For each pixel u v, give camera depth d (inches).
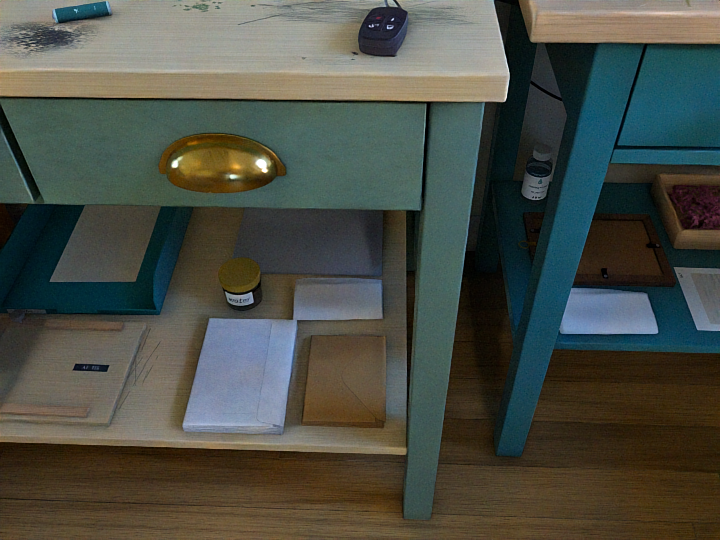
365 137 20.45
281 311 41.24
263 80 18.97
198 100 19.83
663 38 21.70
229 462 42.74
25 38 20.32
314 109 19.84
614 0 21.76
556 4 21.60
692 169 49.94
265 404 35.54
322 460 42.76
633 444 43.28
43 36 20.40
